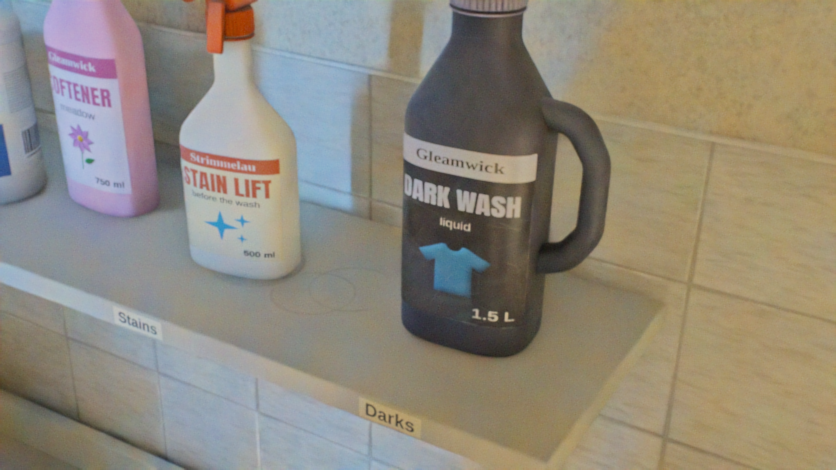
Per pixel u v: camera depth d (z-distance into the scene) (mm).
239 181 793
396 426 687
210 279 833
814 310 765
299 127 955
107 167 909
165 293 811
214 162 793
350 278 840
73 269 843
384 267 859
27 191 960
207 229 825
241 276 834
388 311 793
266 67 947
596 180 669
